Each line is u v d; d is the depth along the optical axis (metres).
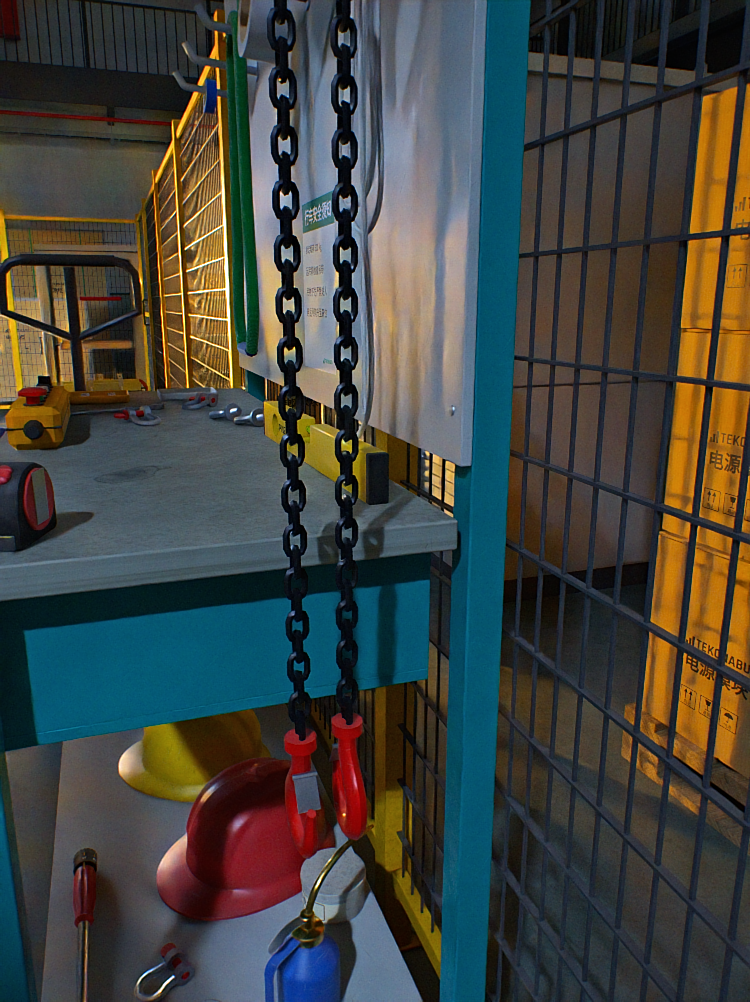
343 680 0.640
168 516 0.718
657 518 0.593
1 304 2.207
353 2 0.731
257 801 1.109
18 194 9.775
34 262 2.207
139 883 1.129
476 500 0.707
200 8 1.142
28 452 1.026
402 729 1.191
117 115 9.934
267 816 1.102
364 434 1.260
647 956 0.648
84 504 0.761
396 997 0.943
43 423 1.034
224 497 0.787
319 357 1.117
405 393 0.807
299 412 0.567
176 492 0.808
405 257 0.777
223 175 2.236
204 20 1.148
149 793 1.327
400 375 0.817
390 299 0.827
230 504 0.760
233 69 1.205
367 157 0.859
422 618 0.764
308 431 0.952
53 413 1.038
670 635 0.592
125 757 1.425
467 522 0.716
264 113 1.332
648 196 0.572
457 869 0.807
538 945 0.829
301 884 1.113
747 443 0.502
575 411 0.686
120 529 0.677
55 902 1.093
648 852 0.641
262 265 1.451
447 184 0.673
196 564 0.634
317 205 1.064
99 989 0.955
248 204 1.180
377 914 1.071
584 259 0.654
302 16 1.061
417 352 0.767
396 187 0.785
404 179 0.763
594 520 0.672
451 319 0.687
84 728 0.676
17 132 9.506
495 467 0.705
